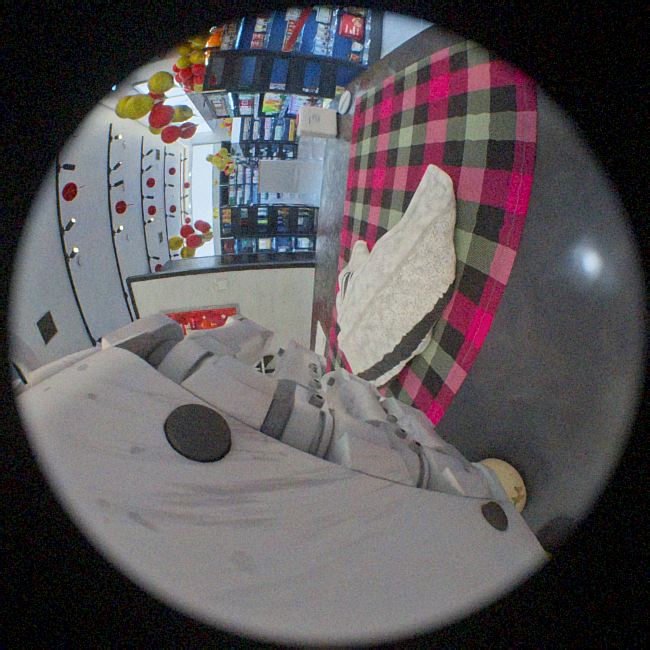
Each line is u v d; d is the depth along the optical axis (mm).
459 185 147
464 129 122
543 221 90
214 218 7701
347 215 367
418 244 169
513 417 122
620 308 52
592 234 61
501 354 135
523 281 114
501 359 136
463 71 91
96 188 2047
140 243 4071
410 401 246
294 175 4611
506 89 70
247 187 7645
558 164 66
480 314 152
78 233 1880
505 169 104
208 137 6048
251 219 3019
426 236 162
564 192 70
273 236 3241
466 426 167
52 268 1438
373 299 208
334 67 1143
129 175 2974
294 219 3205
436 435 58
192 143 5960
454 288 175
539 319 105
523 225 105
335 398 70
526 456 106
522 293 116
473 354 161
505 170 104
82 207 1832
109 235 2757
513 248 116
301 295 1963
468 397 166
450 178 149
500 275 130
